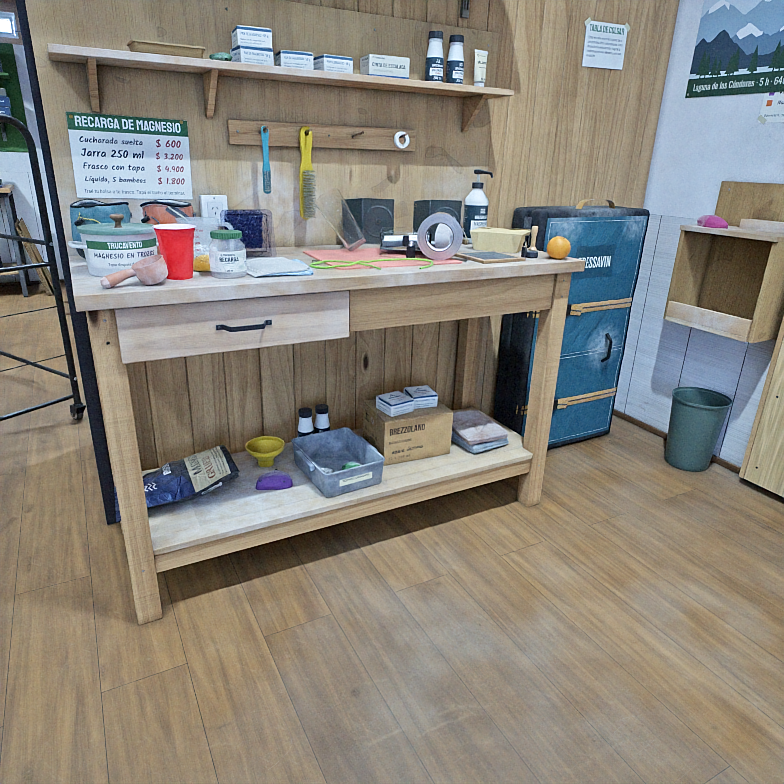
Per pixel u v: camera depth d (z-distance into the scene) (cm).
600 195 246.5
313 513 168.4
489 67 201.9
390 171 197.7
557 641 152.5
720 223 215.2
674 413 237.8
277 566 177.2
